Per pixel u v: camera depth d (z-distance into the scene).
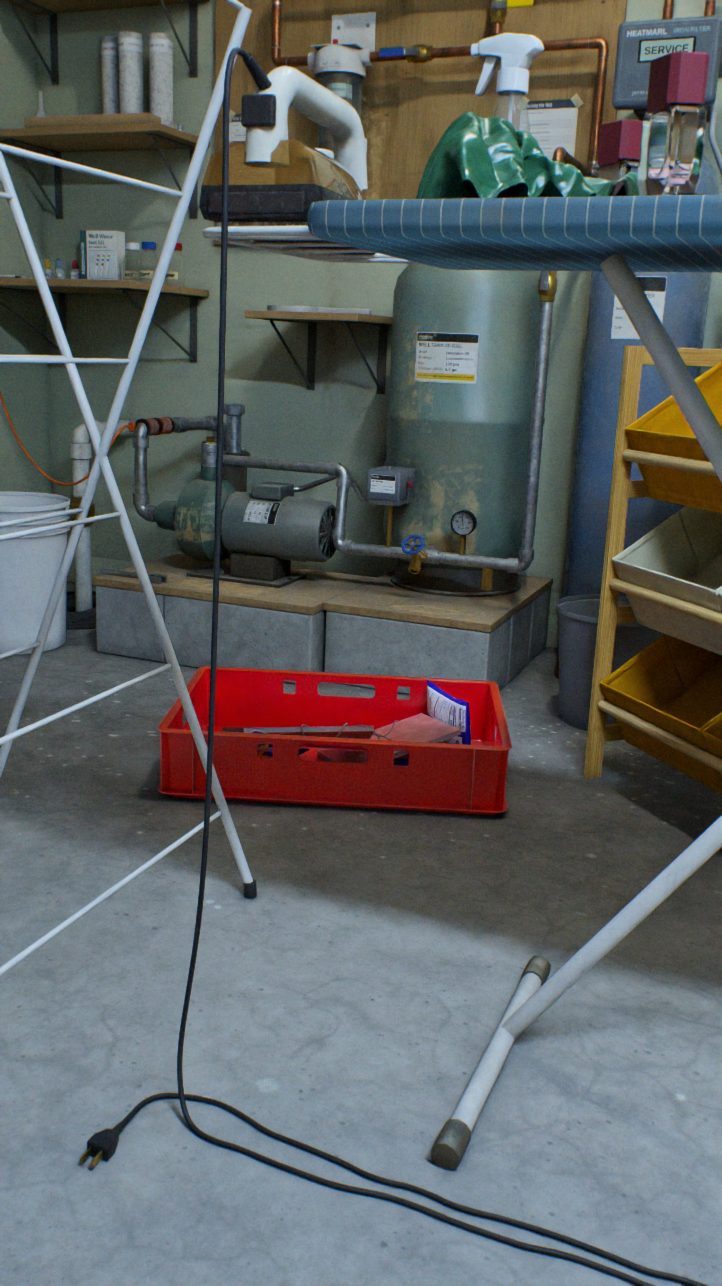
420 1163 1.084
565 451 2.880
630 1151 1.112
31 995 1.333
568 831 1.849
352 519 3.152
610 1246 0.994
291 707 2.256
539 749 2.227
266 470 3.224
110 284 2.834
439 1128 1.134
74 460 3.137
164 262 1.421
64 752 2.111
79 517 1.556
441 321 2.522
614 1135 1.134
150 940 1.464
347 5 2.833
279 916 1.538
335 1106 1.160
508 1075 1.221
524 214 0.857
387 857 1.729
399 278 2.625
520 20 2.683
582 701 2.334
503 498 2.622
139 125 2.872
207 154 3.084
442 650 2.483
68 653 2.768
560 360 2.835
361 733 1.993
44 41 3.201
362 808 1.908
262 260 3.089
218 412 0.989
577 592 2.624
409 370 2.600
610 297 2.444
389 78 2.831
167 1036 1.265
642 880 1.687
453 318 2.511
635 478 2.494
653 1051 1.273
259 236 1.037
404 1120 1.143
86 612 3.194
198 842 1.755
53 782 1.968
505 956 1.460
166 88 2.997
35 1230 0.986
